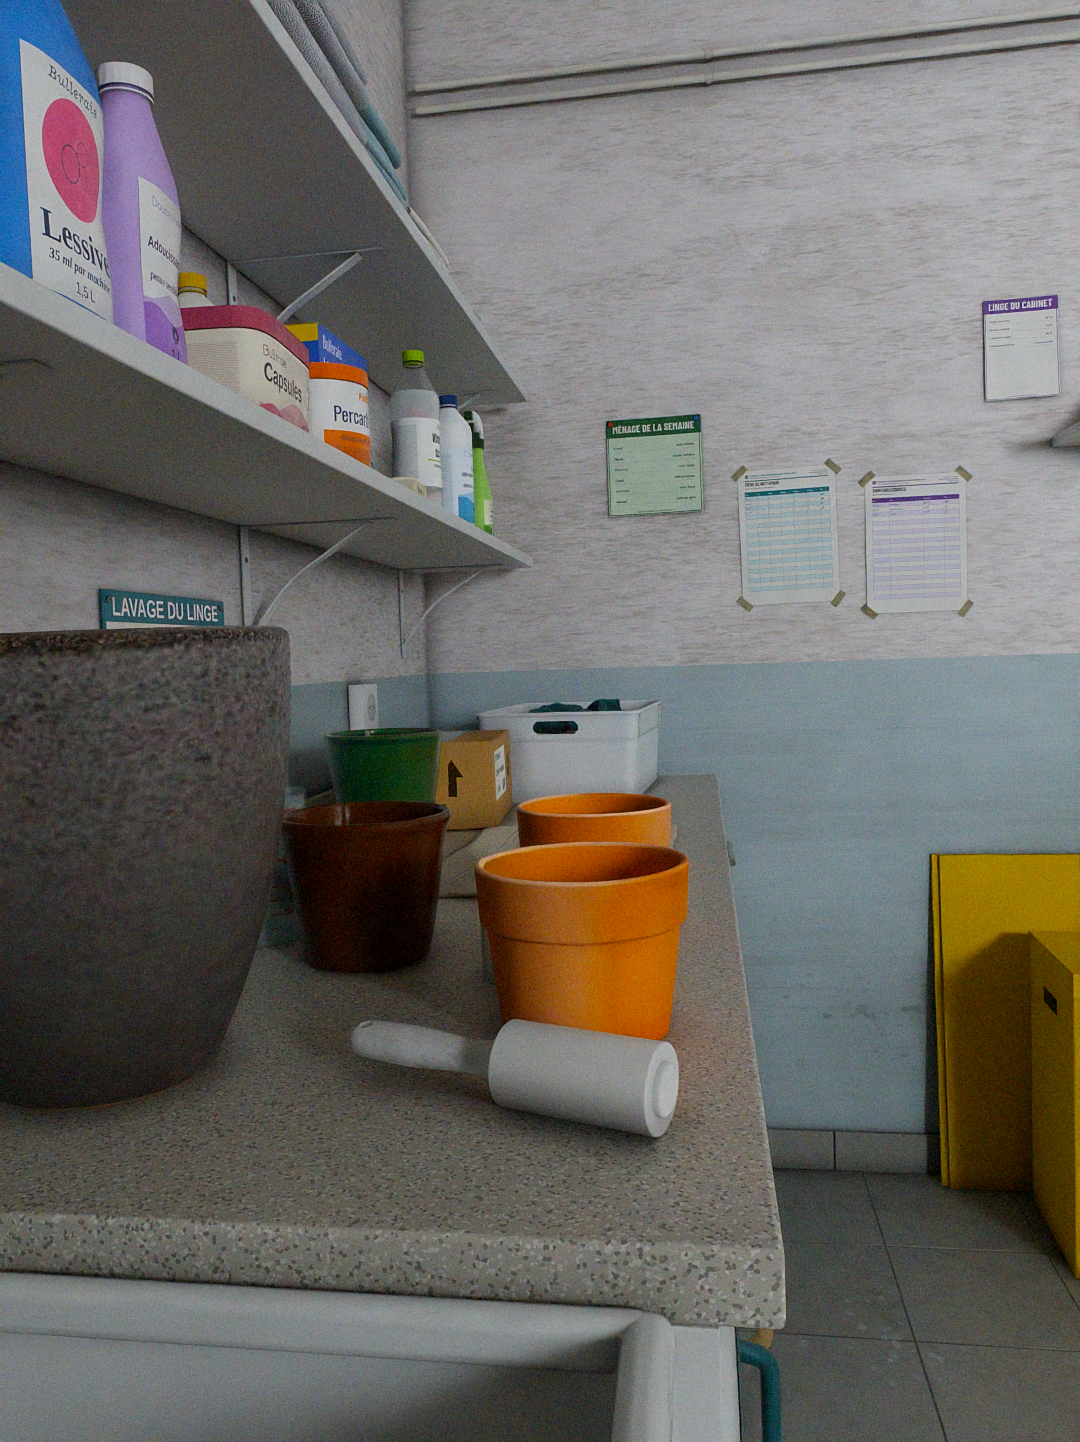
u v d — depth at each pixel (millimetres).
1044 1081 2189
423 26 2470
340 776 1502
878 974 2429
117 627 1182
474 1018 825
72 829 614
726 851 1477
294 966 984
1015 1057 2343
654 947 740
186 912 659
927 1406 1688
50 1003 638
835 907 2436
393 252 1481
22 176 676
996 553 2343
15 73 670
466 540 1800
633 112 2409
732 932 1051
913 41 2313
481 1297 515
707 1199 541
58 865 616
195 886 660
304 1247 527
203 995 692
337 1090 695
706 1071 706
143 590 1250
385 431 2248
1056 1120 2110
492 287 2478
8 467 1010
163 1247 539
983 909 2362
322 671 1835
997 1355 1803
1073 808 2347
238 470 1086
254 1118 657
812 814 2432
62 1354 534
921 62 2312
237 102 1073
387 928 948
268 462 1049
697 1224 518
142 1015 662
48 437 904
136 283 846
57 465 1027
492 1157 595
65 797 611
